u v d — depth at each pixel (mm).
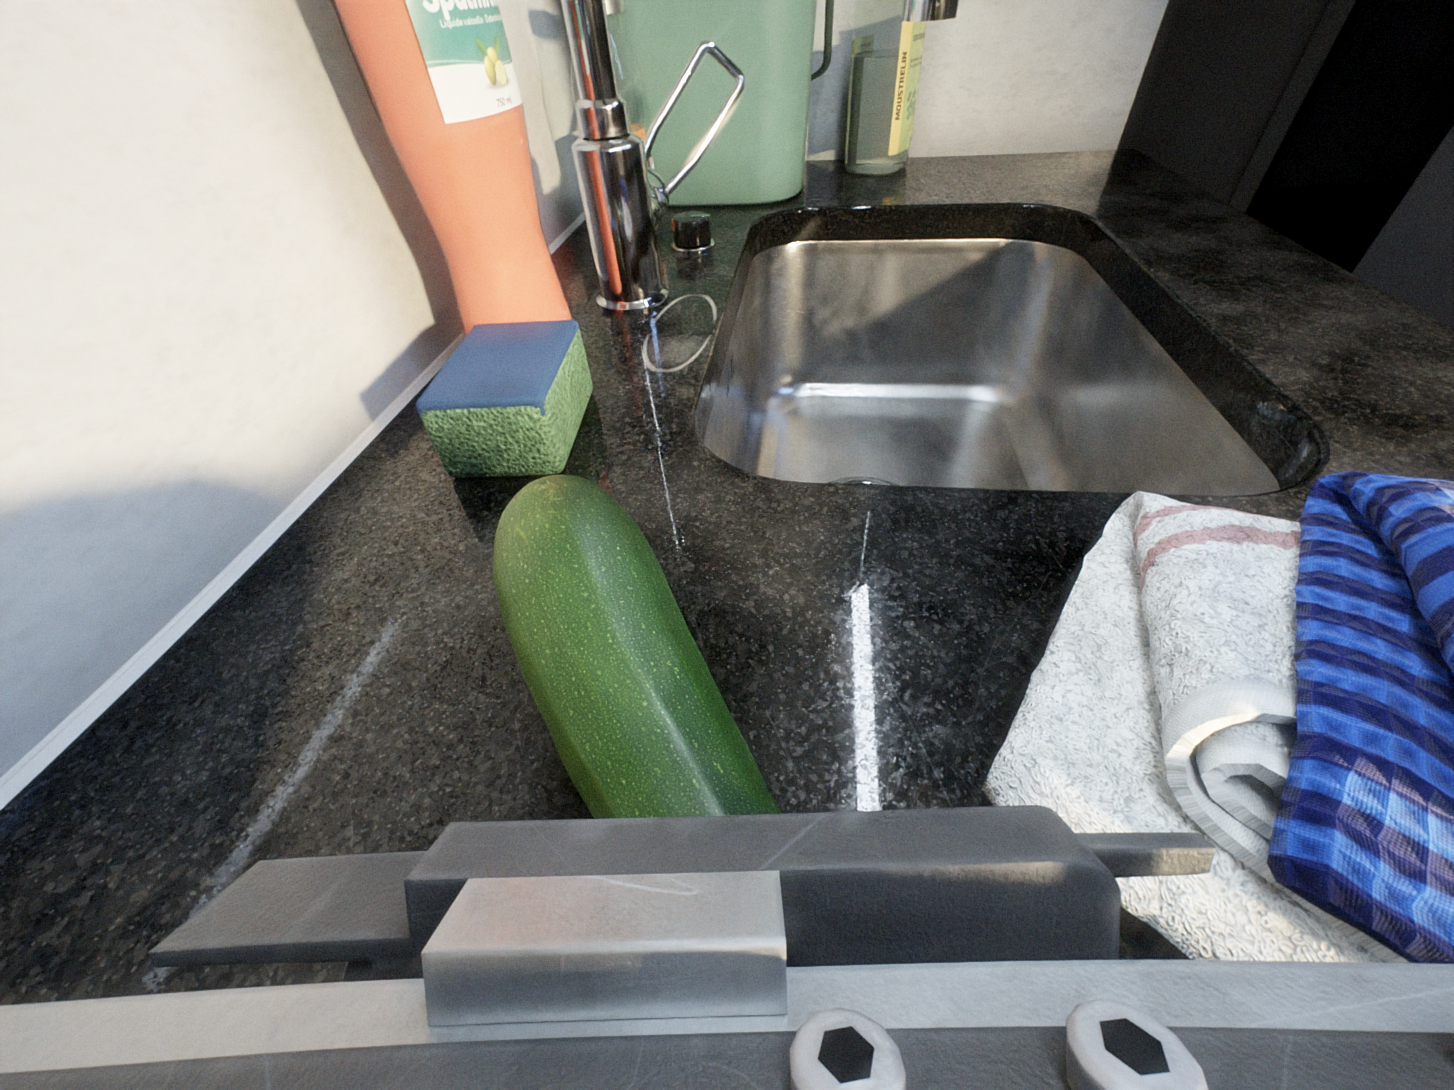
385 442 316
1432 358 321
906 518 252
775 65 515
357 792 177
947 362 681
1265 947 127
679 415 320
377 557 252
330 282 292
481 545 254
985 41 639
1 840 174
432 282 369
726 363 461
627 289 411
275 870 52
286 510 272
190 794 180
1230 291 397
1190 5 1839
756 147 558
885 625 212
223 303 240
